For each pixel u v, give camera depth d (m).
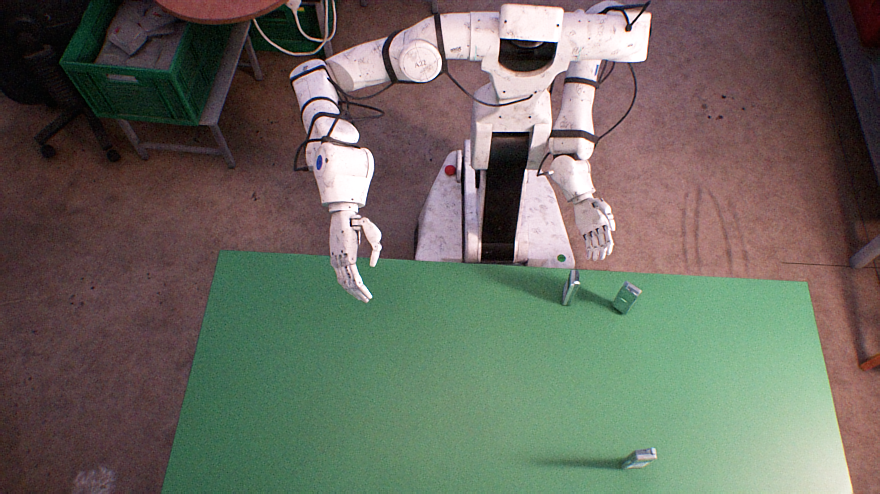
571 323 1.723
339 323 1.720
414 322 1.722
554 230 2.284
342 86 1.546
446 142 2.929
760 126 2.979
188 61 2.408
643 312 1.739
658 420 1.607
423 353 1.683
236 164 2.868
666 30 3.254
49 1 2.212
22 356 2.458
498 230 2.067
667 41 3.220
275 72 3.114
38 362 2.448
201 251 2.668
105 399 2.385
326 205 1.248
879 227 2.736
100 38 2.502
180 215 2.746
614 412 1.615
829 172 2.864
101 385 2.409
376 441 1.580
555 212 2.318
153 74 2.285
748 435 1.591
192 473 1.543
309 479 1.539
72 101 2.489
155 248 2.673
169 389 2.403
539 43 1.414
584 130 1.680
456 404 1.622
